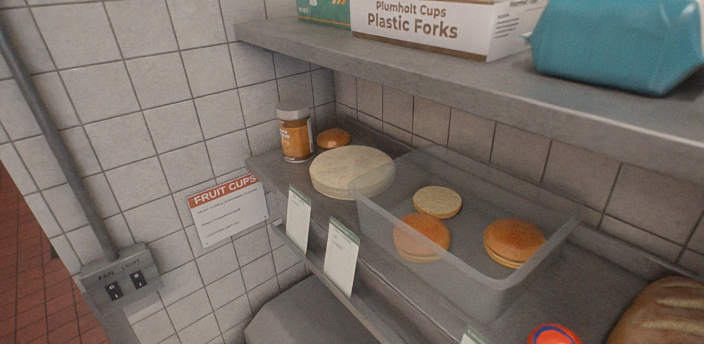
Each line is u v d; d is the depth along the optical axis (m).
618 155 0.289
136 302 0.920
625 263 0.576
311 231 0.734
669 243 0.535
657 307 0.422
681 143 0.255
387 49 0.529
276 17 0.889
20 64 0.599
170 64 0.774
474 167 0.770
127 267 0.821
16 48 0.593
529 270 0.583
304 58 0.611
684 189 0.498
